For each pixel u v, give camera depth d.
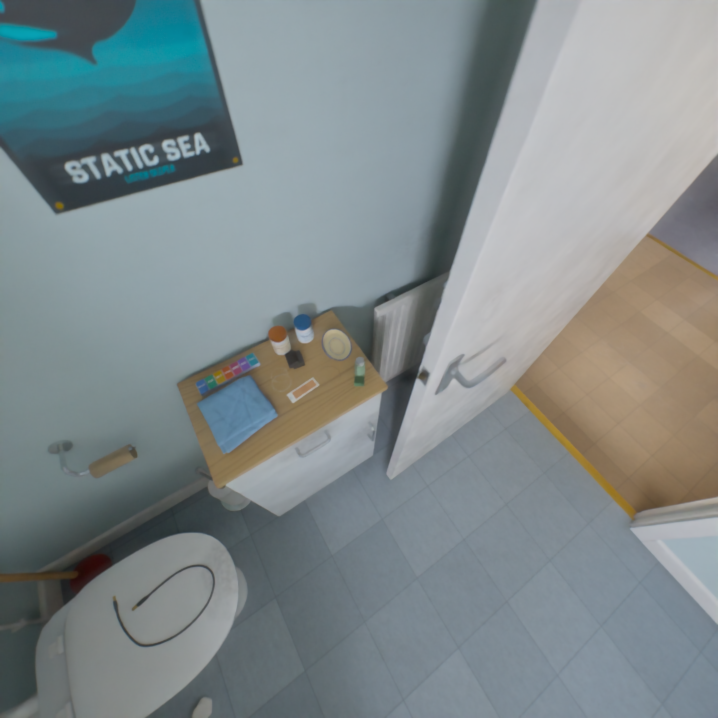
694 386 1.842
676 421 1.731
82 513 1.146
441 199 0.987
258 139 0.593
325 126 0.642
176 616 0.919
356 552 1.391
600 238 0.678
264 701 1.152
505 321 0.709
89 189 0.511
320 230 0.820
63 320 0.635
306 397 0.893
